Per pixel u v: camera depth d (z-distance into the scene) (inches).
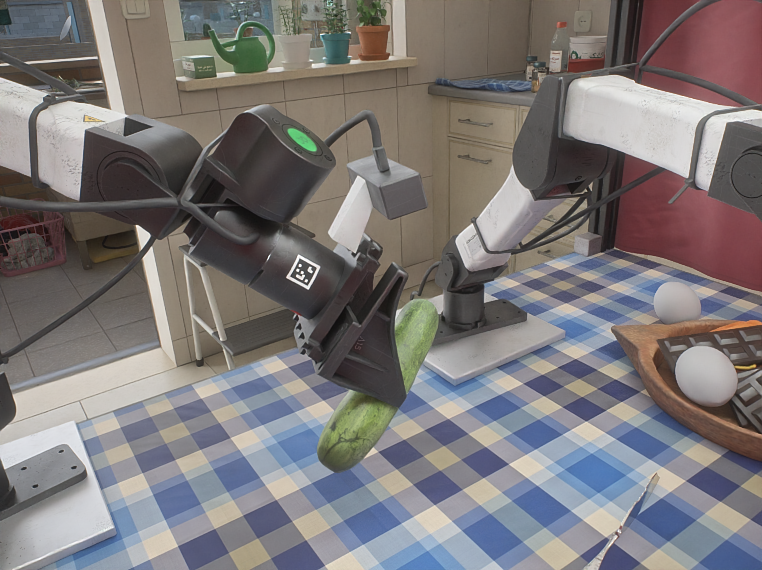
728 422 27.19
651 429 29.22
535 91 86.73
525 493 25.77
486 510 25.00
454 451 28.37
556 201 28.35
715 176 18.66
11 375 92.69
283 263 17.87
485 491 25.97
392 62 94.69
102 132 16.59
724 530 23.57
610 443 28.42
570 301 41.89
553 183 25.99
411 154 105.85
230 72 86.42
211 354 95.60
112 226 130.68
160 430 30.72
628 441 28.50
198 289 90.95
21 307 114.68
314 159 16.41
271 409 31.95
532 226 30.63
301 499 25.99
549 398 31.82
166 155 17.00
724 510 24.48
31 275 128.96
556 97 23.75
